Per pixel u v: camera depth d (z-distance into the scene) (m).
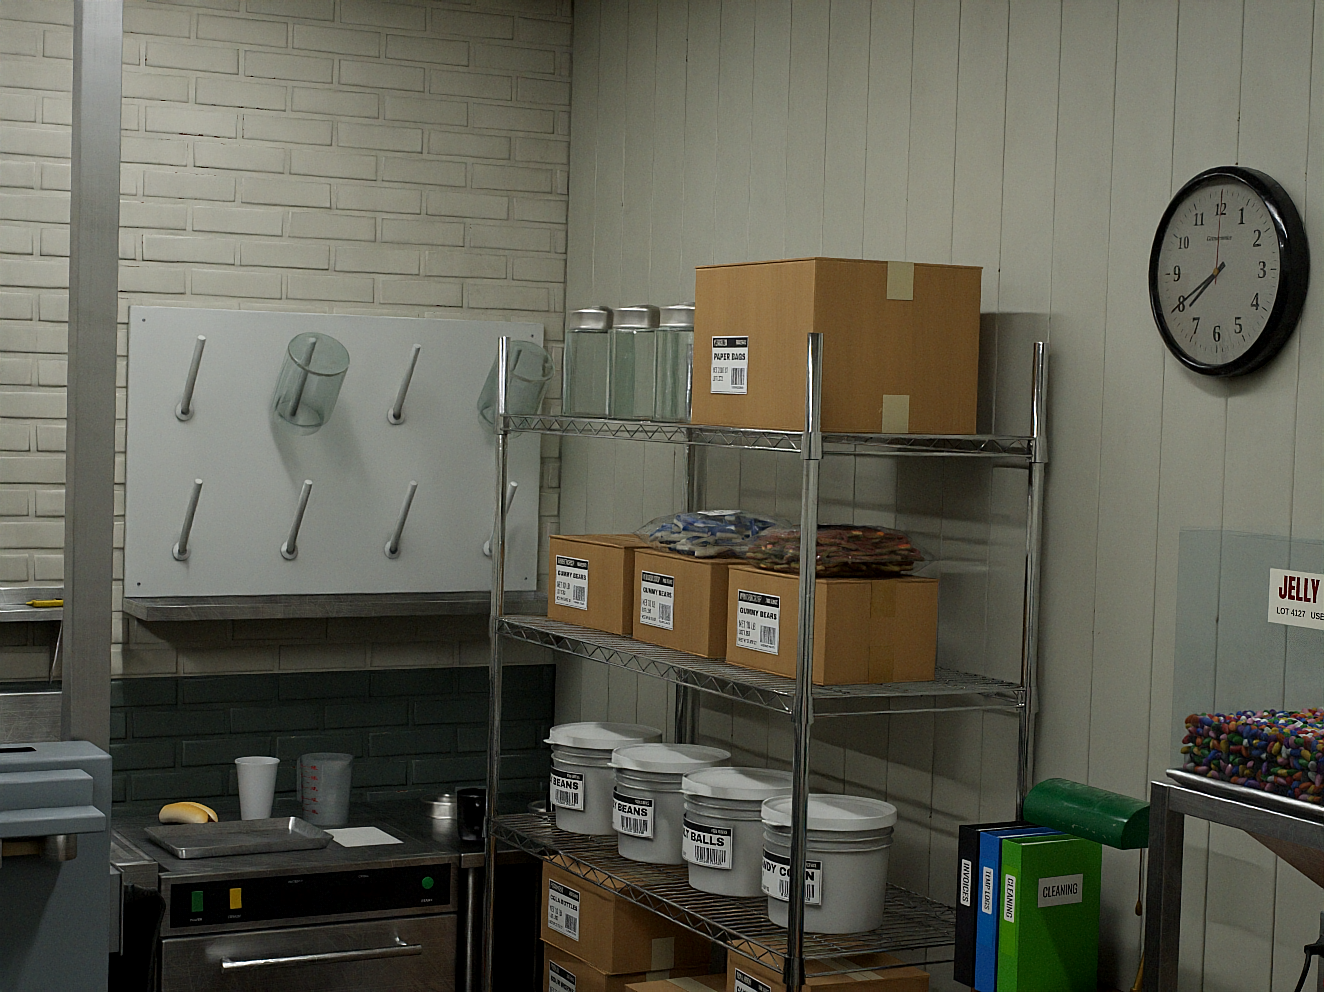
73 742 2.974
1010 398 3.713
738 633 3.769
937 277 3.583
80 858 2.874
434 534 5.105
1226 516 3.251
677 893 4.263
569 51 5.219
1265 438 3.181
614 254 5.018
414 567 5.087
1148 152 3.407
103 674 3.023
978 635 3.789
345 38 4.964
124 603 4.787
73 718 3.008
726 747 4.555
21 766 2.833
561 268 5.235
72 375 3.003
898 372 3.561
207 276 4.851
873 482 4.078
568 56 5.214
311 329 4.944
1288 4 3.144
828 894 3.580
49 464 4.718
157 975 4.287
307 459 4.957
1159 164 3.385
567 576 4.365
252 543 4.910
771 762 4.395
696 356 3.856
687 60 4.717
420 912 4.509
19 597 4.689
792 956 3.431
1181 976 3.333
